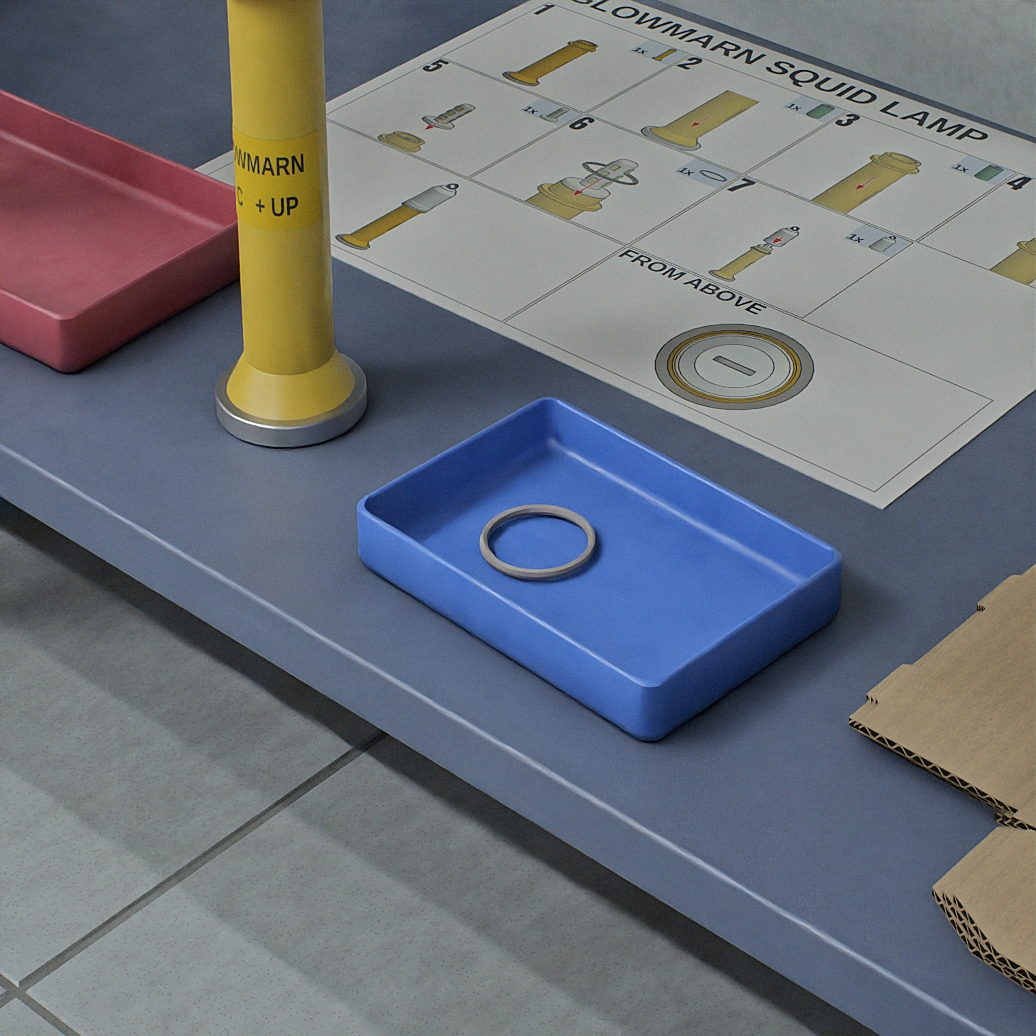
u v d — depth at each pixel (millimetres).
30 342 1235
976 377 1217
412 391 1214
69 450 1178
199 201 1334
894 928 927
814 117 1431
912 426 1184
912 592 1086
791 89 1459
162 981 1194
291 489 1151
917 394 1206
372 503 1103
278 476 1160
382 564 1092
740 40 1510
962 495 1142
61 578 1443
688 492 1117
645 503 1132
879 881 947
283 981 1193
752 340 1246
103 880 1248
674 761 1001
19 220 1342
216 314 1272
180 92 1467
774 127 1422
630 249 1317
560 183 1374
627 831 977
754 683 1039
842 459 1164
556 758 1004
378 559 1093
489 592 1048
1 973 1201
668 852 965
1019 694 1013
